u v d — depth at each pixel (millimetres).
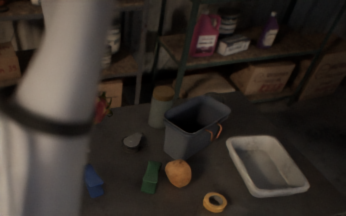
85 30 129
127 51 2220
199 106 990
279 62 2431
